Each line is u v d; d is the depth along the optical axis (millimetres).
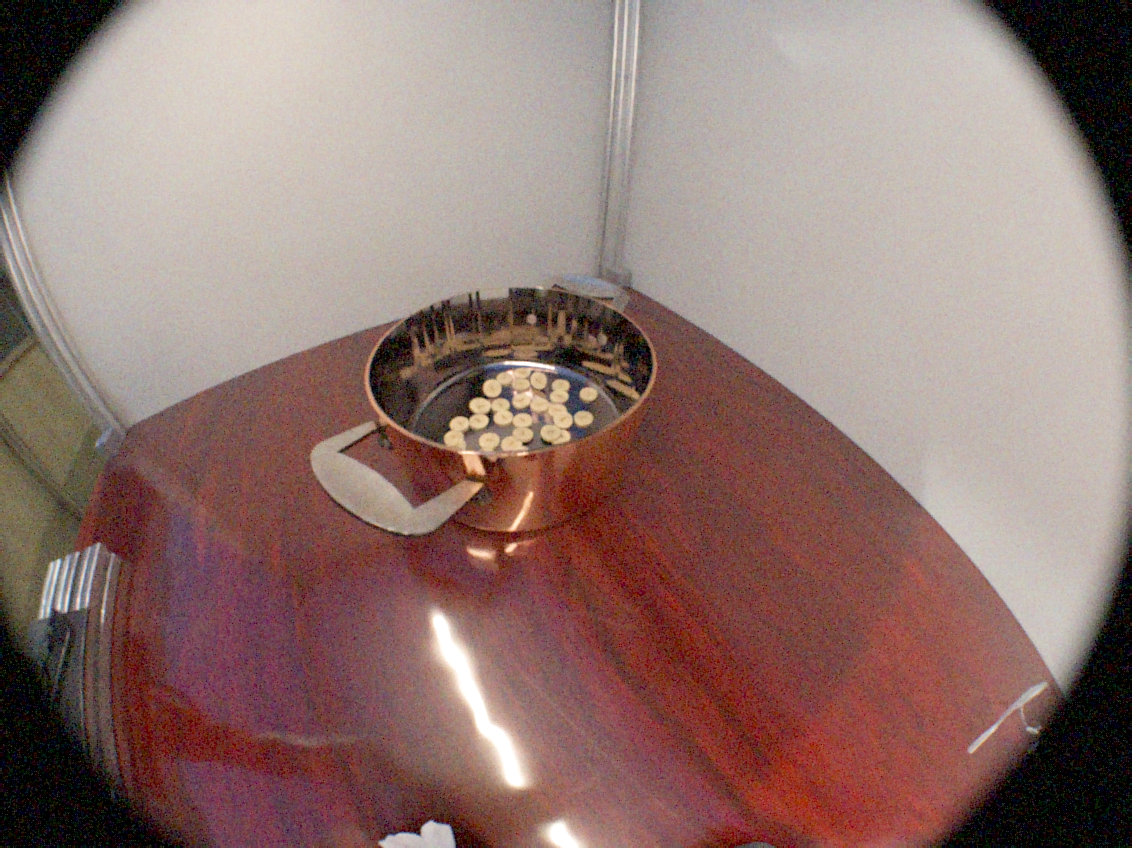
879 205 214
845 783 75
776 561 232
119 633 96
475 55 306
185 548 194
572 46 344
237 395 374
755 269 399
